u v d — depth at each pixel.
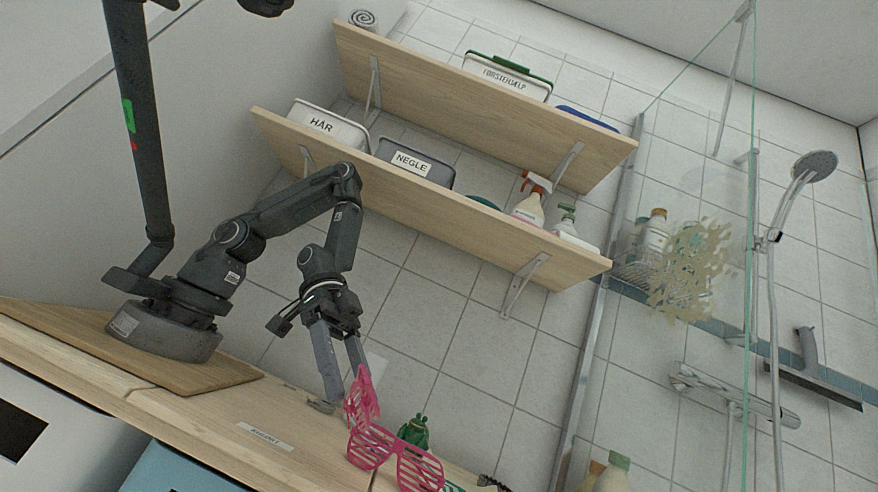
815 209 1.063
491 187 0.959
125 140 0.501
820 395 0.825
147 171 0.356
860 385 0.849
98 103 0.450
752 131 0.573
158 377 0.374
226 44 0.592
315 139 0.671
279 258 0.810
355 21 0.821
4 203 0.403
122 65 0.281
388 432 0.430
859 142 1.231
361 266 0.824
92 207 0.497
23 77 0.408
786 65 1.174
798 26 1.074
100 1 0.482
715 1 1.105
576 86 1.164
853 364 0.867
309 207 0.589
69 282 0.512
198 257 0.509
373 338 0.761
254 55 0.659
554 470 0.689
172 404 0.345
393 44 0.801
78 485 0.352
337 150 0.671
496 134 0.910
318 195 0.581
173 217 0.641
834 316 0.917
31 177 0.416
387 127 1.003
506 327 0.805
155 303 0.489
